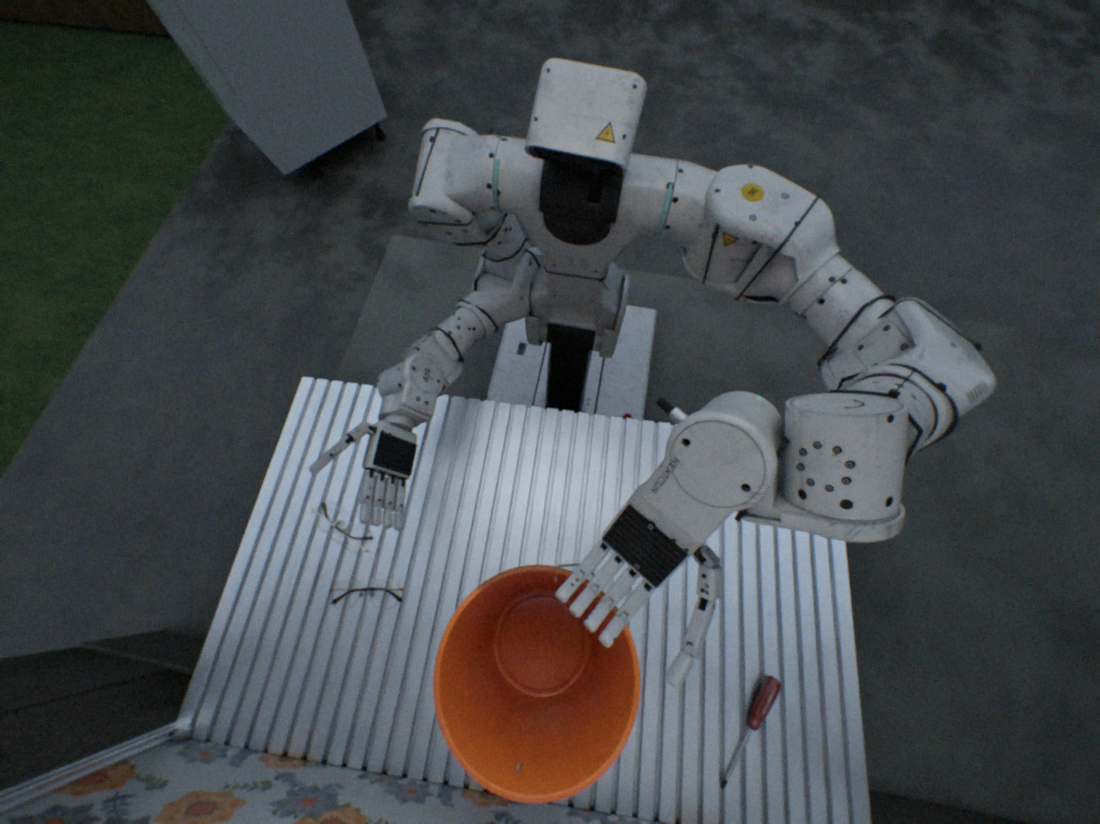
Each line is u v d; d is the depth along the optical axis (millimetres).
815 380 1813
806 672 778
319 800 629
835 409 309
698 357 1854
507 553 854
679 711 769
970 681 1422
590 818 687
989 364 1836
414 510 884
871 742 1365
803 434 314
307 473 913
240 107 1785
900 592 1521
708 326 1908
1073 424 1738
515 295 890
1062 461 1684
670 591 828
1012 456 1692
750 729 737
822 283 540
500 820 647
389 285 1994
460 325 847
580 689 733
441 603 833
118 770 624
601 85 478
